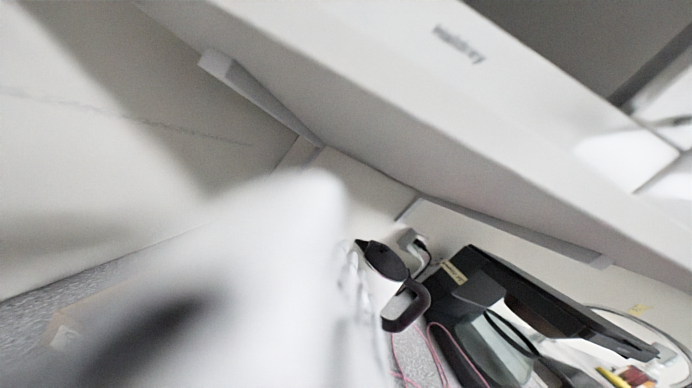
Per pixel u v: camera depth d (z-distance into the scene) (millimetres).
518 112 82
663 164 89
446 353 328
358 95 69
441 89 62
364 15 72
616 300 620
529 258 569
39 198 130
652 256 88
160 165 193
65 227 158
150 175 191
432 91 62
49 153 119
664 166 90
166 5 73
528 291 294
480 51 75
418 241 472
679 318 645
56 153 121
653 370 543
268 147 369
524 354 286
